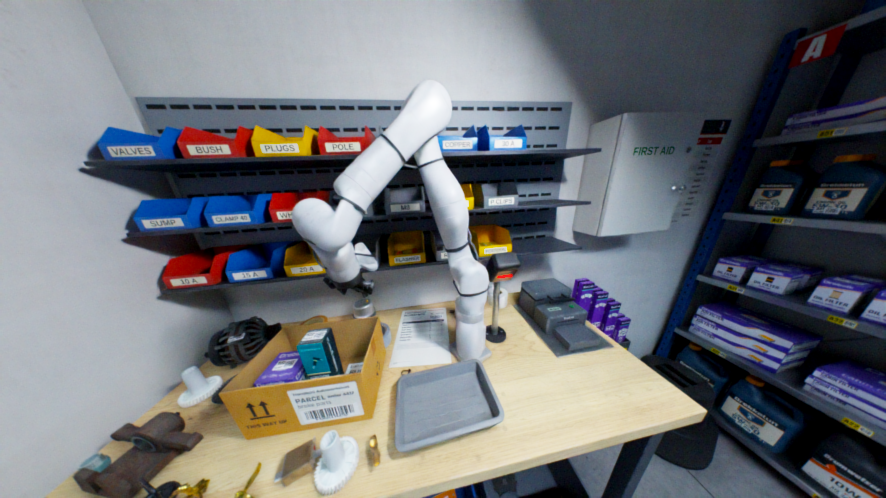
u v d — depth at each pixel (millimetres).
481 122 712
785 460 890
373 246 784
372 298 878
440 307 899
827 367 785
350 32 589
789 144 838
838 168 716
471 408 481
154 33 527
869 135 704
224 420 485
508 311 846
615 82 757
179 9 521
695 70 792
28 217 397
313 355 477
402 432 432
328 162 571
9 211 379
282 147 503
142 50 533
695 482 915
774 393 918
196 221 536
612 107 785
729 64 807
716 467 958
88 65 491
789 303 816
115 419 482
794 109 925
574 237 951
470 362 567
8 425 360
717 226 992
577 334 649
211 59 560
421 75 651
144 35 525
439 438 398
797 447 929
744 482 907
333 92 627
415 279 883
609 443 425
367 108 642
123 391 499
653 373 547
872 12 628
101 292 479
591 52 711
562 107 741
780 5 766
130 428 426
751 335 943
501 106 706
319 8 562
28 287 390
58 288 422
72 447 422
